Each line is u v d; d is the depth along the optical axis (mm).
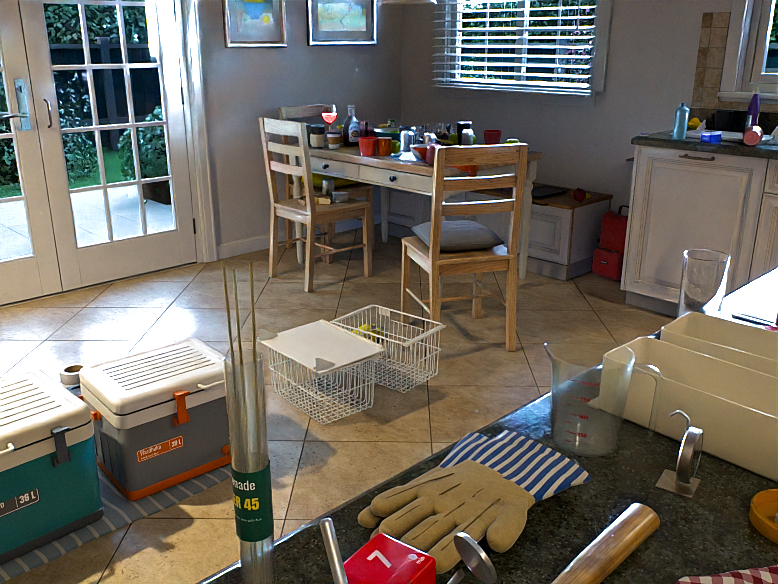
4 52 3690
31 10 3731
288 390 2888
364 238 4396
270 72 4785
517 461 785
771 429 788
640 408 908
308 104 5054
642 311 3899
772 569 653
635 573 665
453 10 5150
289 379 2848
